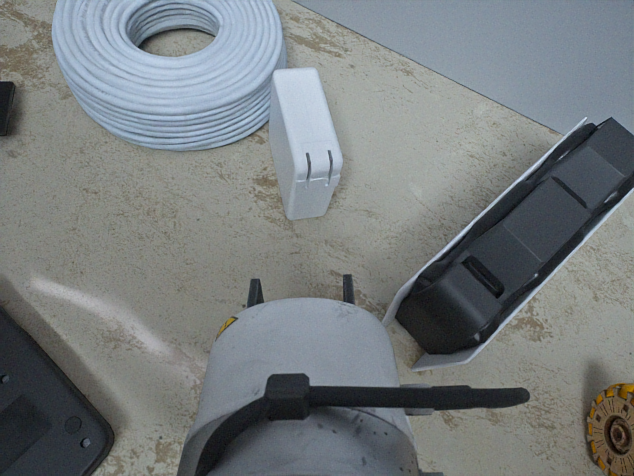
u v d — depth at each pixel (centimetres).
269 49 33.5
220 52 32.9
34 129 34.3
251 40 33.3
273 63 33.3
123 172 33.9
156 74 31.2
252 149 36.3
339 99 39.5
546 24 34.3
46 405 25.1
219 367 16.3
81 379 27.9
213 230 33.0
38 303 29.3
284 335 16.2
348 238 34.3
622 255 37.2
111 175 33.6
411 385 16.7
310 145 27.5
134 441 27.0
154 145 33.5
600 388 32.4
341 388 12.4
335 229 34.4
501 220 27.1
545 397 31.5
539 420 30.8
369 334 17.0
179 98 30.5
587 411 31.6
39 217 31.6
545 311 34.2
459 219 36.4
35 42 37.4
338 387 12.5
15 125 34.2
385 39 42.1
